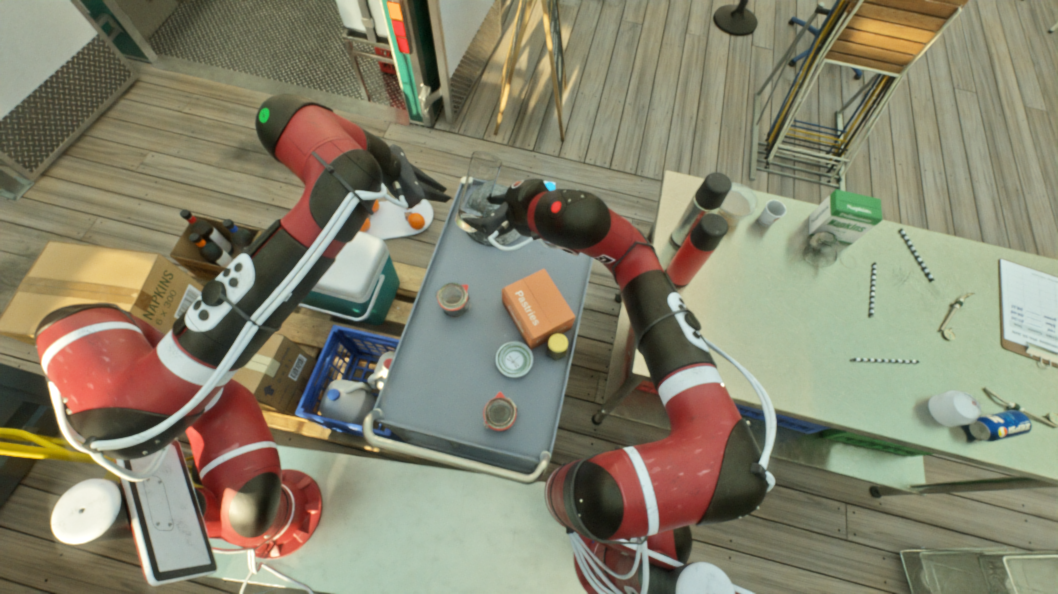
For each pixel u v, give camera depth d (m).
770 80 2.732
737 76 2.959
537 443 1.142
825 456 1.771
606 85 2.862
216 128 2.559
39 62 2.201
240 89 2.685
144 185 2.383
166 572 0.682
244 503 0.875
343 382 1.692
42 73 2.225
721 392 0.619
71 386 0.558
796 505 1.921
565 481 0.632
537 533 1.205
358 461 1.252
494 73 2.851
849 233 1.383
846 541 1.876
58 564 1.698
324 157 0.548
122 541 1.738
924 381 1.253
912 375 1.259
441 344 1.232
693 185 1.485
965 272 1.405
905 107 2.927
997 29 3.305
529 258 1.354
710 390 0.617
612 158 2.629
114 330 0.603
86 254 1.410
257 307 0.548
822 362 1.260
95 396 0.550
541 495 1.242
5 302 2.091
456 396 1.178
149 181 2.395
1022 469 1.171
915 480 1.753
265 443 0.936
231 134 2.548
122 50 2.696
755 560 1.829
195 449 0.902
